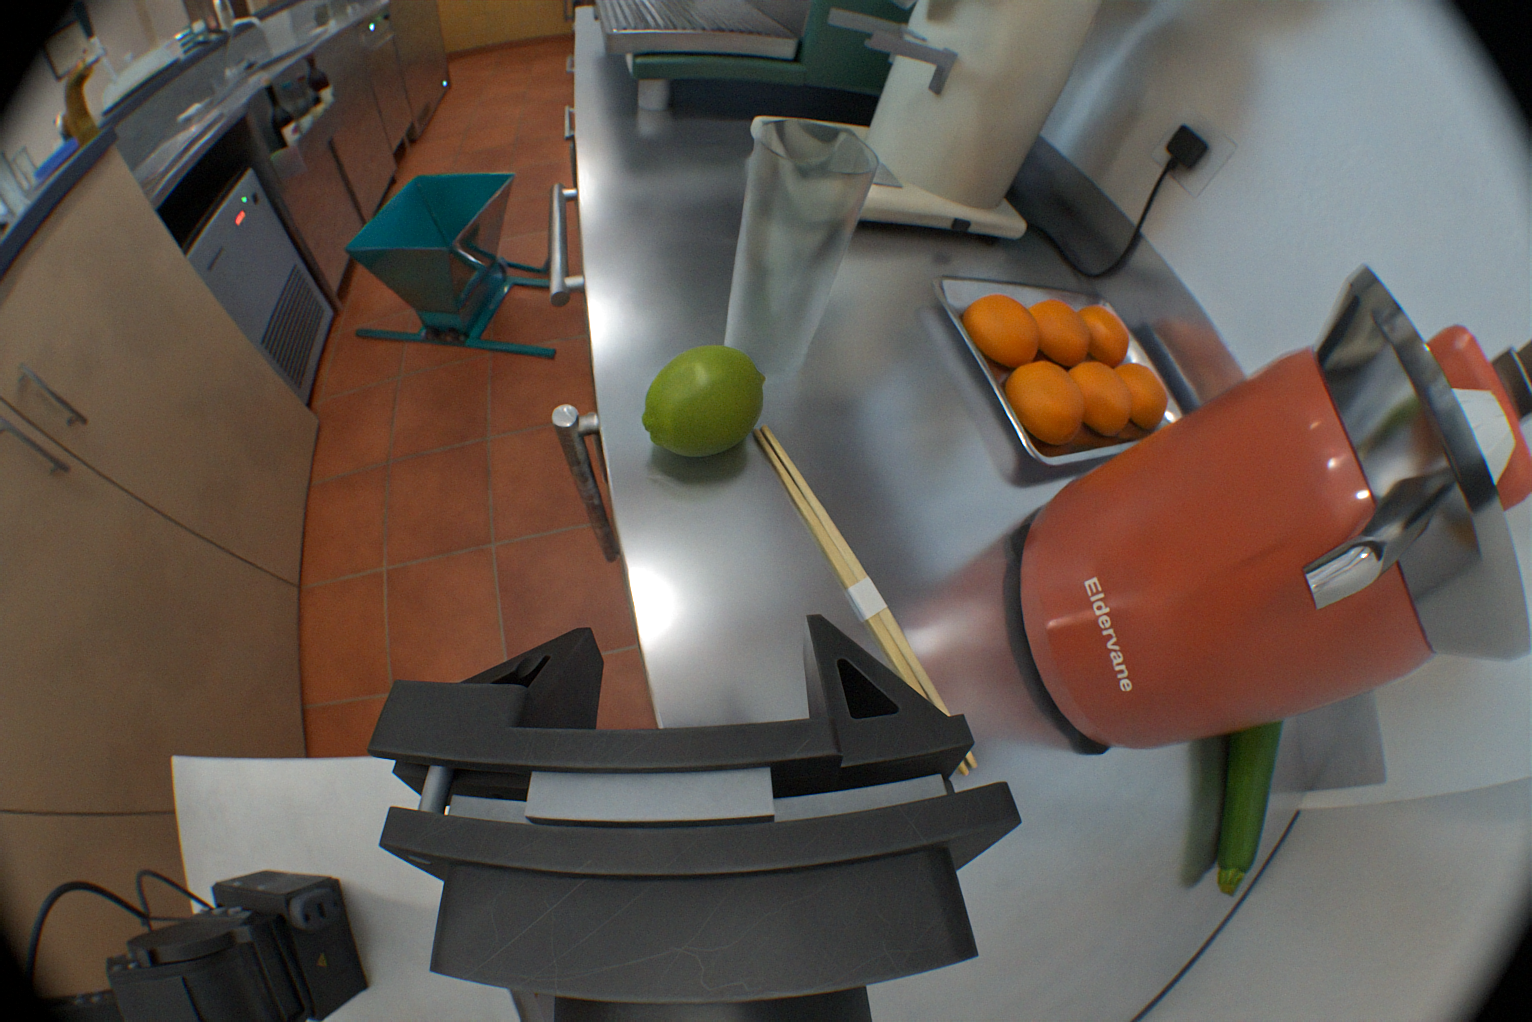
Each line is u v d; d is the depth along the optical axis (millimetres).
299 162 757
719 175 419
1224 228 302
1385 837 143
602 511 516
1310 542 106
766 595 259
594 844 57
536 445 1239
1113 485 223
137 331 378
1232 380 343
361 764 259
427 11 1478
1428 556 60
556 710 92
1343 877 153
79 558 263
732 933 51
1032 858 221
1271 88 177
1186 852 230
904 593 274
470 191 1130
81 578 263
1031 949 196
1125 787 246
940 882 56
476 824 57
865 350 345
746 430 258
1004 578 290
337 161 1077
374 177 1372
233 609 660
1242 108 218
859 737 97
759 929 52
